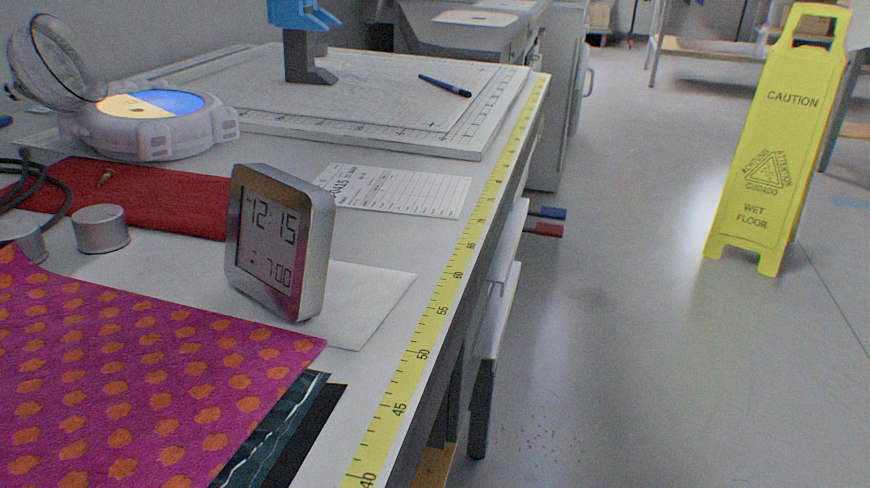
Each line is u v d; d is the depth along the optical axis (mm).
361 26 1939
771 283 2349
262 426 313
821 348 1984
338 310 411
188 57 1121
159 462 286
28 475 275
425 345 383
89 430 300
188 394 327
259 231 401
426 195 591
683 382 1797
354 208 558
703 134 4100
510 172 663
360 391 344
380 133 720
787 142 2274
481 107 847
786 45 2228
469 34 1358
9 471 276
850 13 2111
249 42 1315
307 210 364
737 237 2434
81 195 548
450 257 487
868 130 3574
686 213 2904
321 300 391
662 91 5178
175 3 1063
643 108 4629
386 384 350
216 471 283
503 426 1602
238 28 1266
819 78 2182
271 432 310
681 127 4222
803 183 2273
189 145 634
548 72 2768
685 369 1852
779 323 2103
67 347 358
